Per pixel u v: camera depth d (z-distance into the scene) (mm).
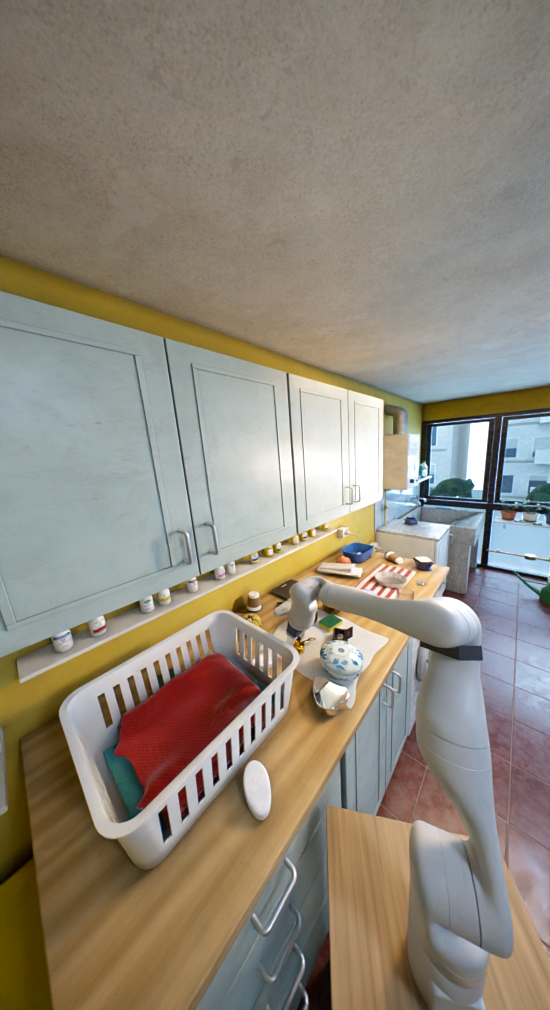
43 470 423
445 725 385
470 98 361
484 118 384
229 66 320
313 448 959
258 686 782
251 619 1031
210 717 682
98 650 802
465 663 428
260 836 486
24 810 706
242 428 711
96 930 397
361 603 535
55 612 448
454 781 361
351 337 1113
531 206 533
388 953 422
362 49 312
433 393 2409
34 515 419
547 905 786
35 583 428
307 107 362
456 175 464
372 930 443
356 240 597
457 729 378
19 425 398
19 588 414
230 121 373
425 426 3034
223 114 365
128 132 379
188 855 468
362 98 355
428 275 733
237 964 439
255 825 501
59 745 662
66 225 522
